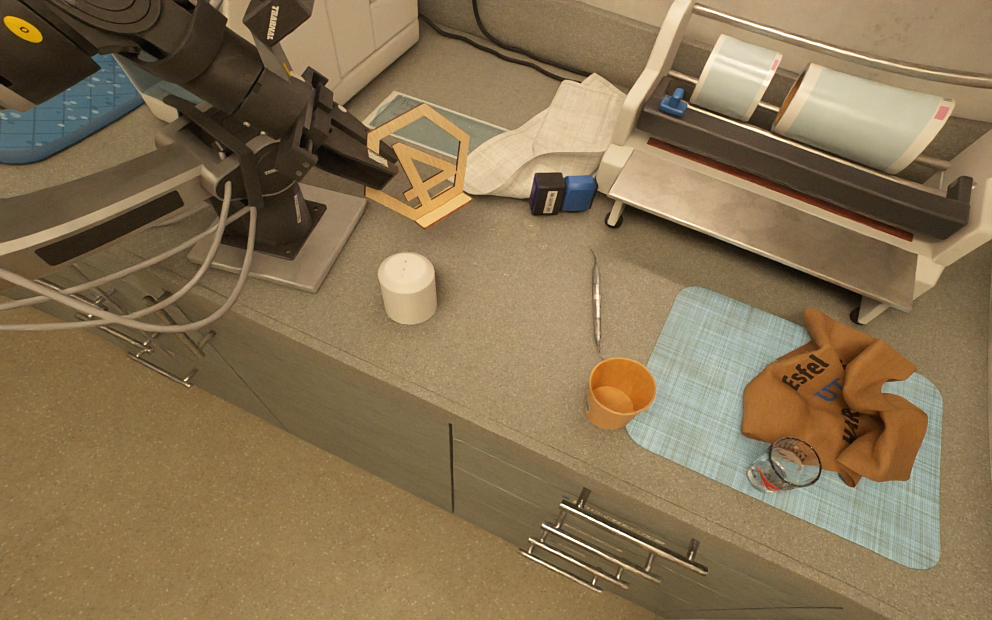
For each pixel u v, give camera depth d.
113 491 1.306
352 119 0.485
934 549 0.506
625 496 0.513
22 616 1.187
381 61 0.774
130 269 0.440
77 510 1.281
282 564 1.255
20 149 0.659
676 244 0.678
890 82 0.696
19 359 1.462
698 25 0.736
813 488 0.526
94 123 0.694
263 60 0.398
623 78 0.828
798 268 0.581
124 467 1.336
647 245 0.673
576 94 0.808
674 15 0.600
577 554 0.999
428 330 0.583
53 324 0.403
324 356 0.564
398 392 0.557
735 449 0.540
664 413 0.554
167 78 0.384
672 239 0.681
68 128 0.685
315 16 0.617
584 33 0.795
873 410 0.531
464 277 0.623
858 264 0.587
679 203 0.611
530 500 0.815
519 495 0.820
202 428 1.404
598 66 0.829
